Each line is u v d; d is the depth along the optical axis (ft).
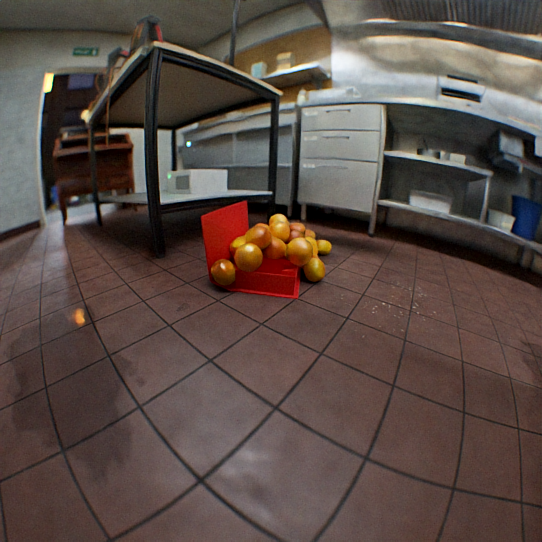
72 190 5.251
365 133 3.480
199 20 5.007
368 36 3.643
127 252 2.941
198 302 1.804
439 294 2.022
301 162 4.560
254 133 5.002
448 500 0.359
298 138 4.587
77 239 3.728
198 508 0.480
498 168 3.153
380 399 0.955
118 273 2.258
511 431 0.494
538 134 1.210
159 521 0.391
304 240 1.966
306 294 1.997
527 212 2.231
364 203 4.015
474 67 2.256
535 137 1.322
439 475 0.492
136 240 3.540
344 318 1.652
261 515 0.477
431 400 0.888
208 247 1.921
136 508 0.413
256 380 1.103
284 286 1.922
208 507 0.490
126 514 0.372
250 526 0.432
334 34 4.171
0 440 0.329
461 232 4.419
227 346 1.341
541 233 2.598
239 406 0.946
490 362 1.028
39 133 4.507
